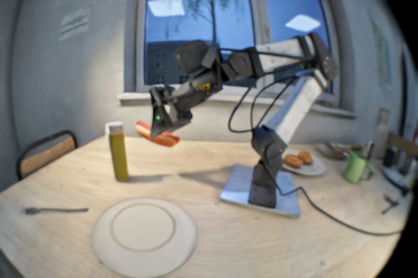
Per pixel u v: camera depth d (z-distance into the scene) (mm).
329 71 199
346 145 557
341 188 241
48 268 112
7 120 994
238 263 157
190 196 341
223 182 393
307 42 205
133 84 893
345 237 103
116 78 762
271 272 123
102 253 167
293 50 228
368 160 300
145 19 821
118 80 763
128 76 813
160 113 339
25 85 914
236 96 655
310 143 653
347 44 440
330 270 67
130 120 809
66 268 127
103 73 767
